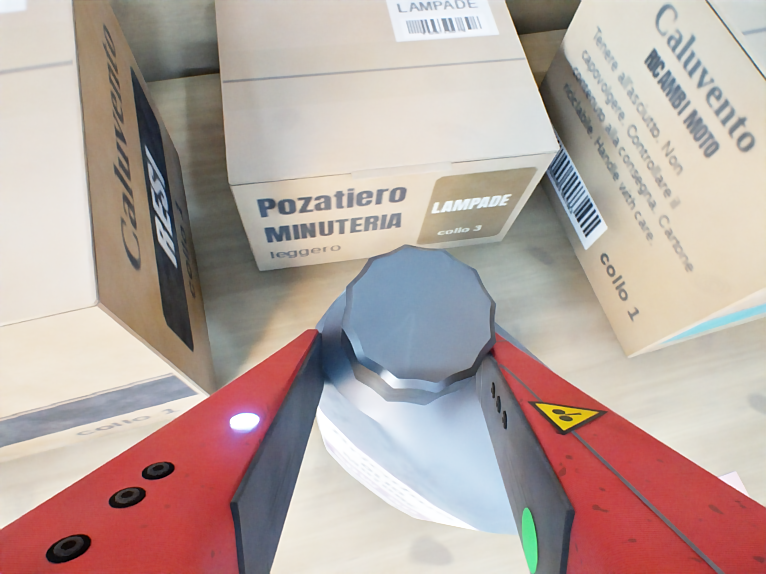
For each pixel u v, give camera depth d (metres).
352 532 0.329
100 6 0.275
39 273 0.173
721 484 0.076
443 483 0.158
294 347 0.141
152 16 0.420
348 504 0.335
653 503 0.072
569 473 0.080
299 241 0.362
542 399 0.106
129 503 0.073
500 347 0.139
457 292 0.139
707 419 0.374
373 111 0.312
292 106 0.309
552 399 0.106
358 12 0.344
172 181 0.372
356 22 0.340
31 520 0.070
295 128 0.303
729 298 0.285
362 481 0.311
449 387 0.136
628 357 0.386
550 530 0.080
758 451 0.367
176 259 0.321
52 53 0.211
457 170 0.313
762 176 0.249
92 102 0.220
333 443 0.252
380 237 0.377
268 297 0.388
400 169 0.298
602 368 0.384
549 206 0.437
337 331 0.161
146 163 0.299
